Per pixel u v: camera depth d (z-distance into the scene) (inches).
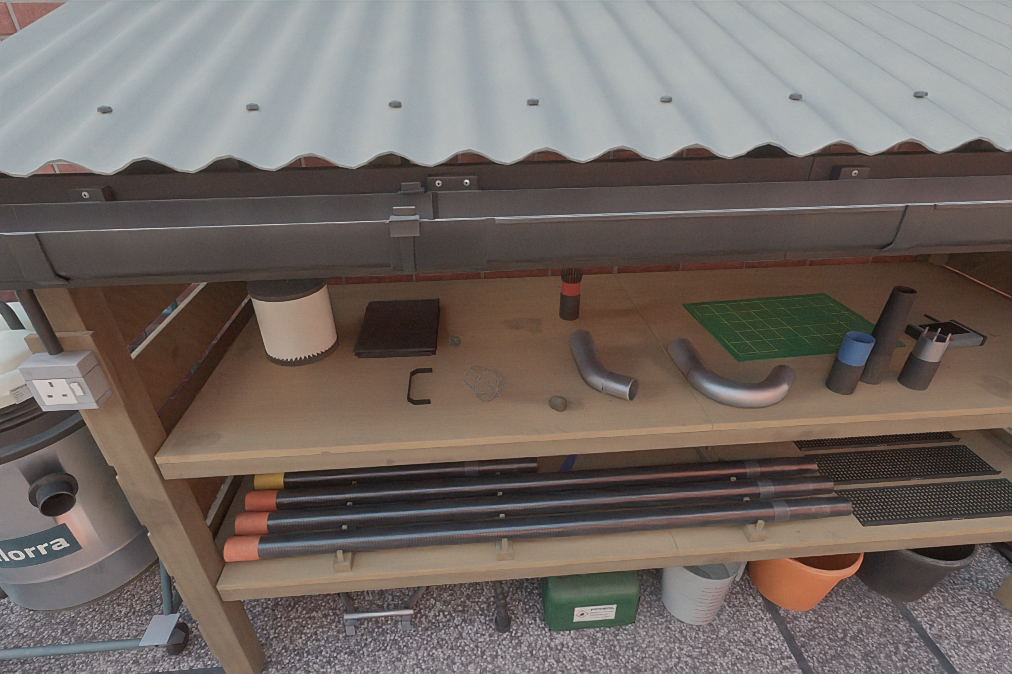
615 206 27.07
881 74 31.68
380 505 49.75
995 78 31.78
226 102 28.90
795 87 31.64
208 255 22.27
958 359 48.08
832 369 43.79
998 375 45.83
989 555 66.57
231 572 47.13
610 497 50.48
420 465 54.24
